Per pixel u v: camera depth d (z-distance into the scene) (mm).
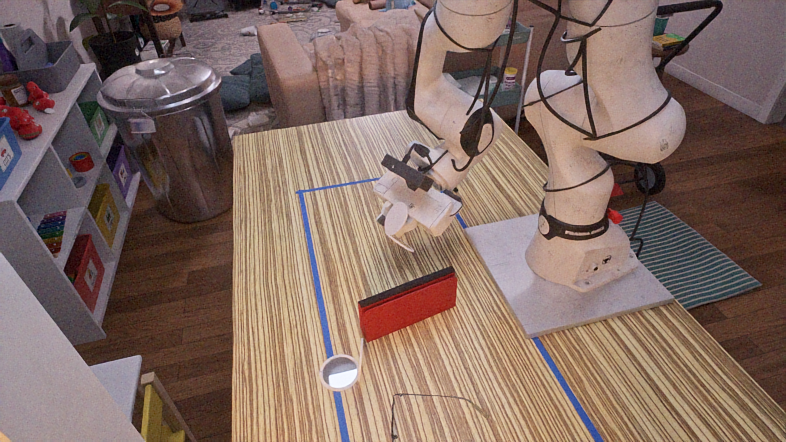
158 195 2349
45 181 1845
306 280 991
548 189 867
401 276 990
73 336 1849
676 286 1993
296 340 874
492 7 661
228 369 1768
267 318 916
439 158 933
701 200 2453
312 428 743
